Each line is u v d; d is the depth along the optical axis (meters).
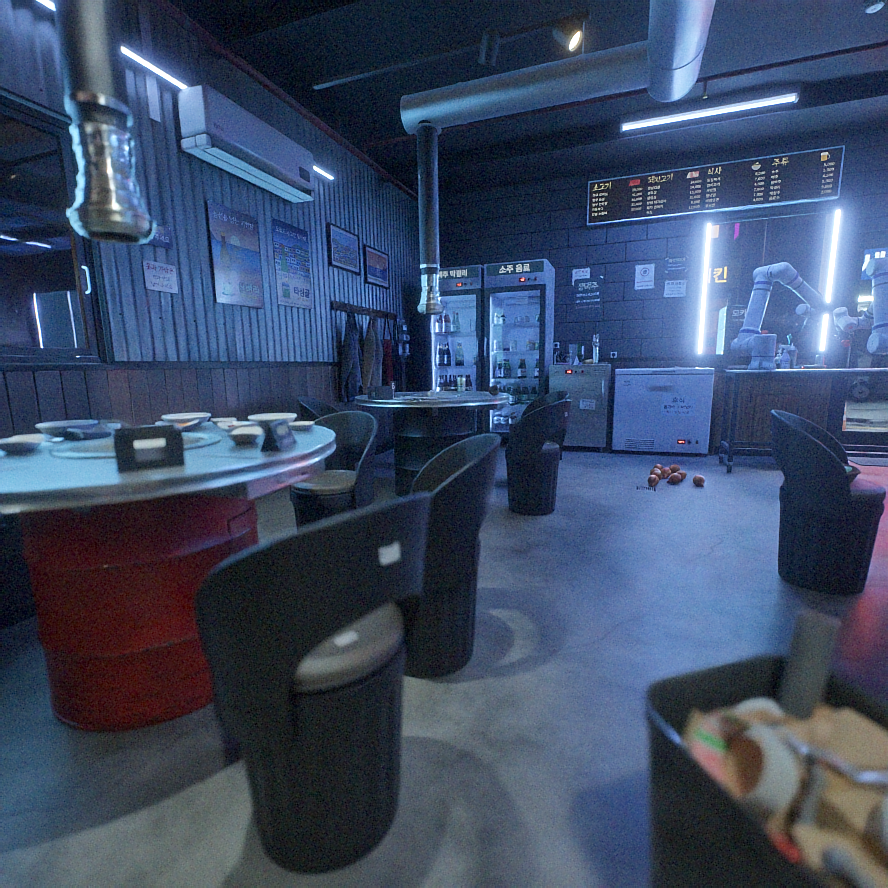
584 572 2.150
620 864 0.897
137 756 1.166
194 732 1.240
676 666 1.476
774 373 3.797
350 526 0.713
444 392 3.909
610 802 1.023
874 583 1.999
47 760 1.158
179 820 0.999
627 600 1.891
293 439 1.382
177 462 1.092
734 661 0.681
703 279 4.924
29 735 1.239
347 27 2.877
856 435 4.785
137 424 2.589
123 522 1.171
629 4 2.730
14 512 1.730
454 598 1.402
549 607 1.846
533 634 1.664
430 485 1.684
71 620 1.199
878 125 4.196
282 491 3.648
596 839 0.944
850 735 0.562
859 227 4.424
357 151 4.113
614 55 2.660
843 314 4.234
